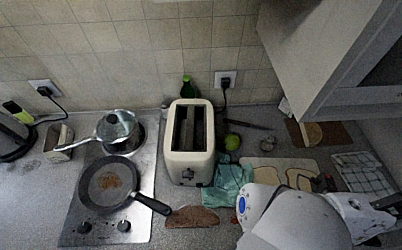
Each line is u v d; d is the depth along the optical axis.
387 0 0.198
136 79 0.739
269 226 0.163
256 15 0.562
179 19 0.561
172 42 0.620
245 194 0.293
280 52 0.436
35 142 0.792
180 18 0.559
